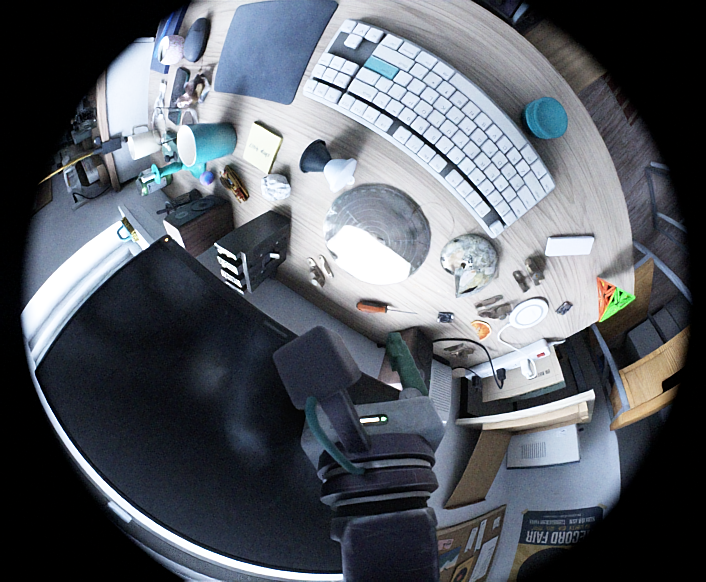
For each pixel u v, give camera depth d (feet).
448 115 0.408
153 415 0.282
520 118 0.327
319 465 0.214
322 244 1.150
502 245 0.740
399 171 0.702
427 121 0.462
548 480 0.936
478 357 1.431
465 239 0.781
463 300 1.073
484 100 0.314
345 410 0.197
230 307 0.664
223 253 0.792
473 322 1.152
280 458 0.447
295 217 1.062
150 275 0.489
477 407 2.102
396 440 0.214
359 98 0.467
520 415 1.068
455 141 0.467
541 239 0.613
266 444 0.456
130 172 0.888
